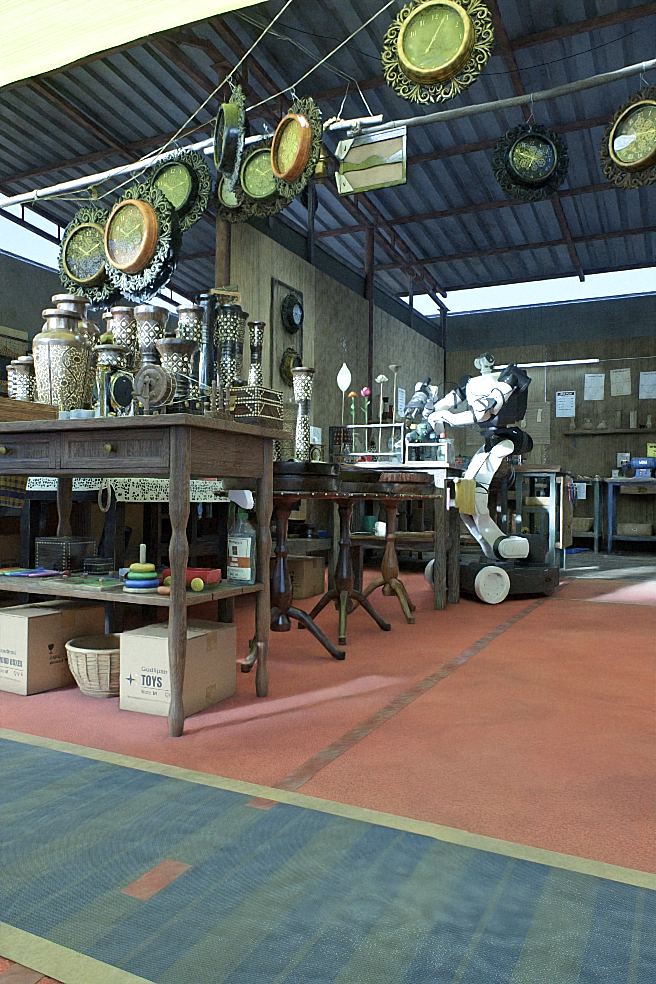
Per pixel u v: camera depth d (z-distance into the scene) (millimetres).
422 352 8256
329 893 1019
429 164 6358
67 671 2111
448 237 7696
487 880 1059
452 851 1145
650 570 5821
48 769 1463
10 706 1895
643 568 5988
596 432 7989
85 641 2124
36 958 867
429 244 7853
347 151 4216
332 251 6235
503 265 8340
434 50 2537
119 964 859
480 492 4034
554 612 3594
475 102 5426
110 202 7388
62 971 844
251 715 1844
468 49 2499
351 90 5284
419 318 8365
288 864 1098
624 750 1621
